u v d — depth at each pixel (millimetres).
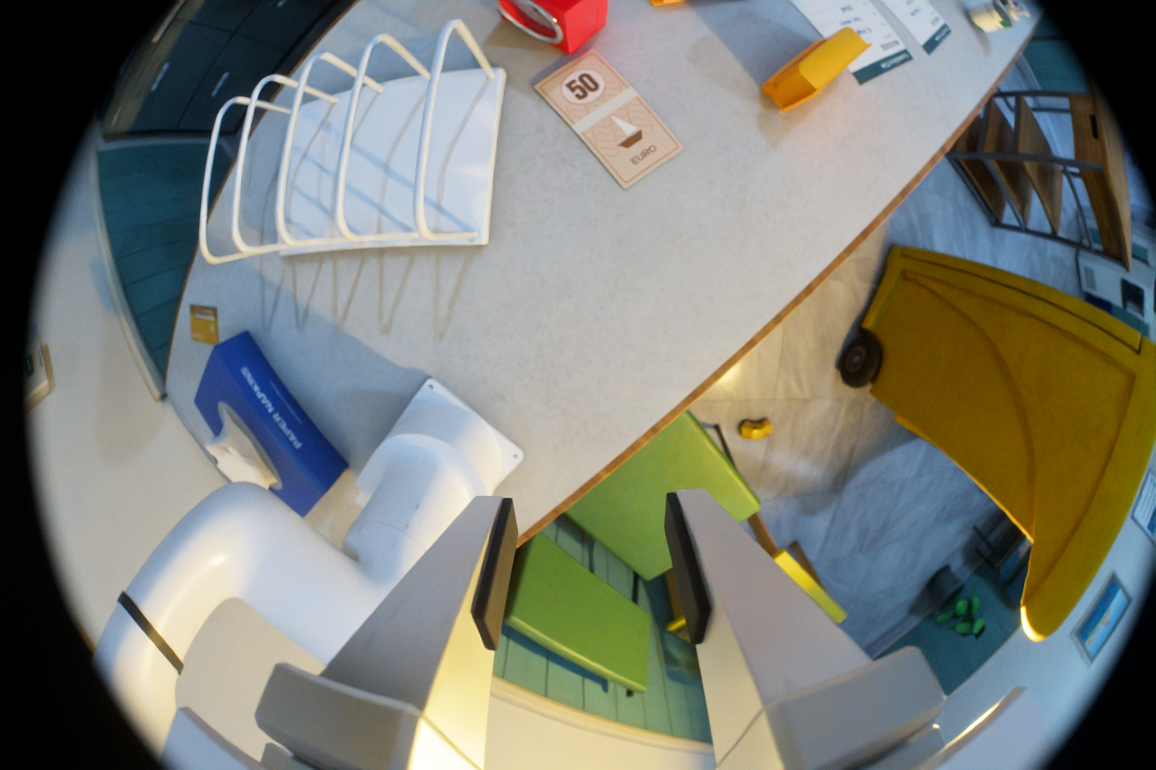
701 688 1080
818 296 1300
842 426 1496
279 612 151
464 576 56
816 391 1433
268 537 163
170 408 392
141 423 310
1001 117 722
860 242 361
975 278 786
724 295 379
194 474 391
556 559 843
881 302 1222
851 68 280
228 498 153
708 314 386
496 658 679
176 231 516
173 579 87
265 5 406
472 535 68
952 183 1106
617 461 442
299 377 390
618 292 376
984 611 1602
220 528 136
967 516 1831
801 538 1708
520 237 353
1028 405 549
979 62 227
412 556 247
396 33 256
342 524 468
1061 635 723
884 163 324
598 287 373
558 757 561
